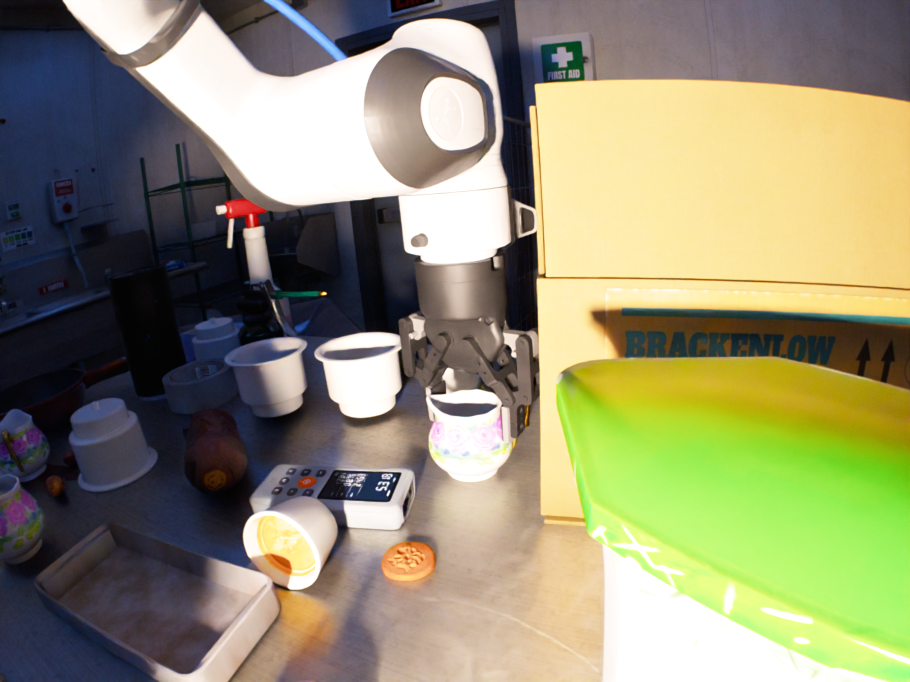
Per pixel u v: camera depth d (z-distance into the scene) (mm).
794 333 285
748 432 139
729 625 97
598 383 185
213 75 262
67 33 1946
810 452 123
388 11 2365
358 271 3069
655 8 1891
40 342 1691
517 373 403
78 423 450
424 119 263
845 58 1589
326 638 291
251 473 495
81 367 1912
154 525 407
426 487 457
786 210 262
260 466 508
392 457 512
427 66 258
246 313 752
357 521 398
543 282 325
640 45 1991
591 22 2039
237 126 293
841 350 277
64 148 2135
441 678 259
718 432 141
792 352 289
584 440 147
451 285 383
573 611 301
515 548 367
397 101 250
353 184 291
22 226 1988
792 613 75
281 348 653
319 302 2119
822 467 115
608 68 2095
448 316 394
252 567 341
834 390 156
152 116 2639
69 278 2254
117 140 2446
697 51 1892
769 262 276
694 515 107
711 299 295
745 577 86
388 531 398
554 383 347
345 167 278
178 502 444
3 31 1584
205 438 446
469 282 382
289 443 554
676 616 111
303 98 273
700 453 132
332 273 3053
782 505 104
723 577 87
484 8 2200
